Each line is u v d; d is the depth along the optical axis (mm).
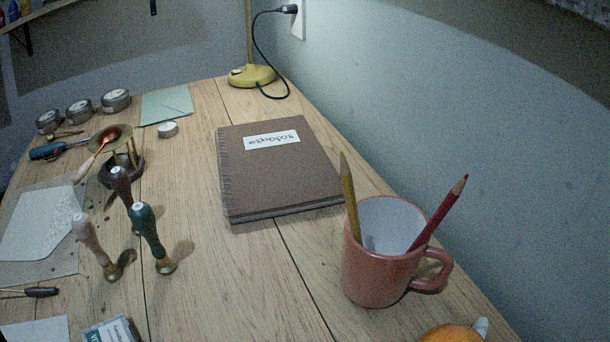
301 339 256
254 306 284
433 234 385
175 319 263
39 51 737
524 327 243
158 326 253
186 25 958
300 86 723
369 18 409
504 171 261
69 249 311
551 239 214
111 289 278
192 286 297
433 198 373
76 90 883
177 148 504
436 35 304
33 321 211
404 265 235
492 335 241
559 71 182
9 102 746
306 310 283
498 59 239
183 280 302
